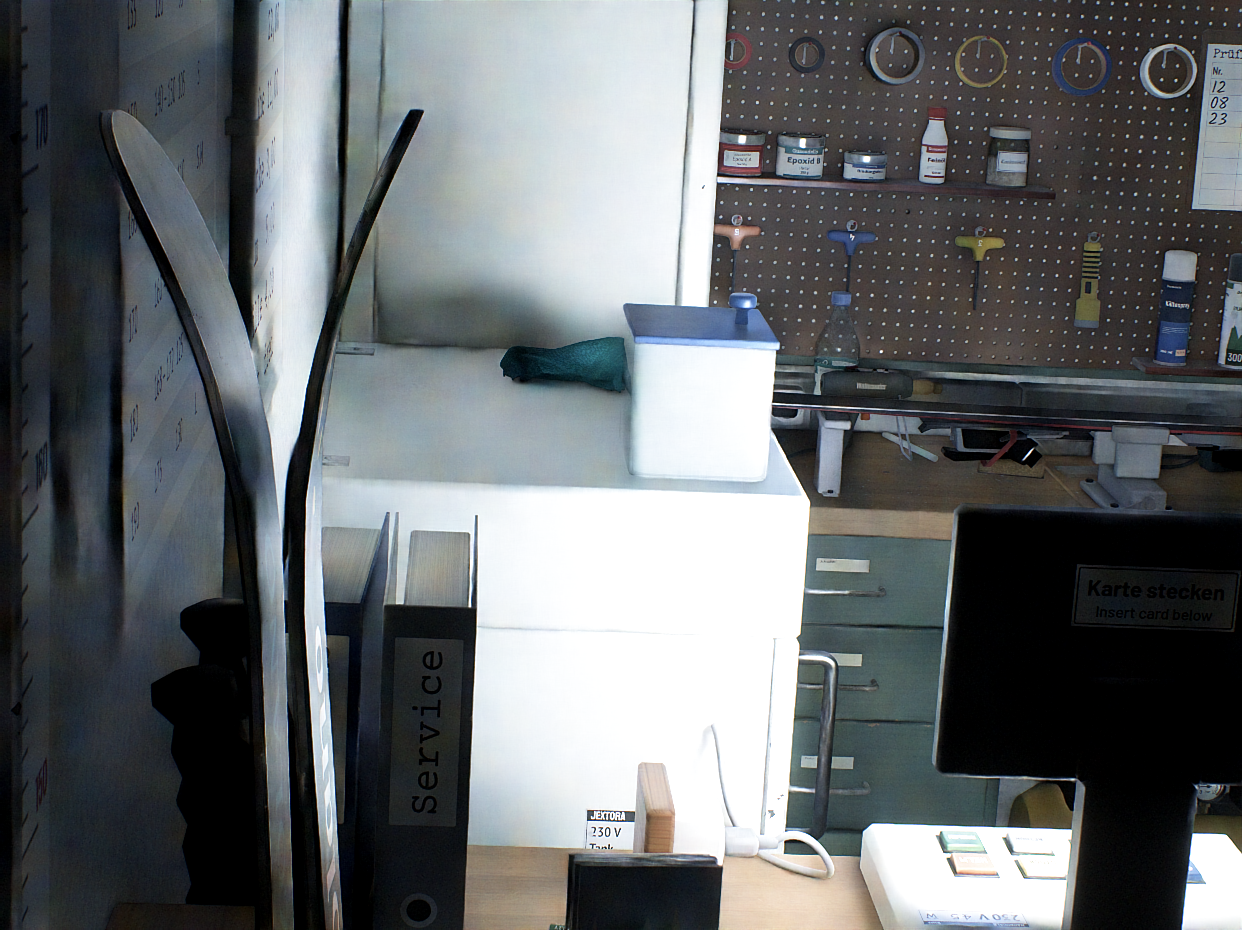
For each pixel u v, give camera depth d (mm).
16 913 720
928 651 3918
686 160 2877
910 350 4379
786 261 4328
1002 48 4230
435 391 2578
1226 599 1906
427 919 1922
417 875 1913
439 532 2123
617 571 2220
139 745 1222
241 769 1274
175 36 1226
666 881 1695
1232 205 4343
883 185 4211
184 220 993
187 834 1275
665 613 2232
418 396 2549
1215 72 4287
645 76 2847
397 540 2112
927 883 2067
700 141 2869
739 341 2221
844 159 4244
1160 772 1924
